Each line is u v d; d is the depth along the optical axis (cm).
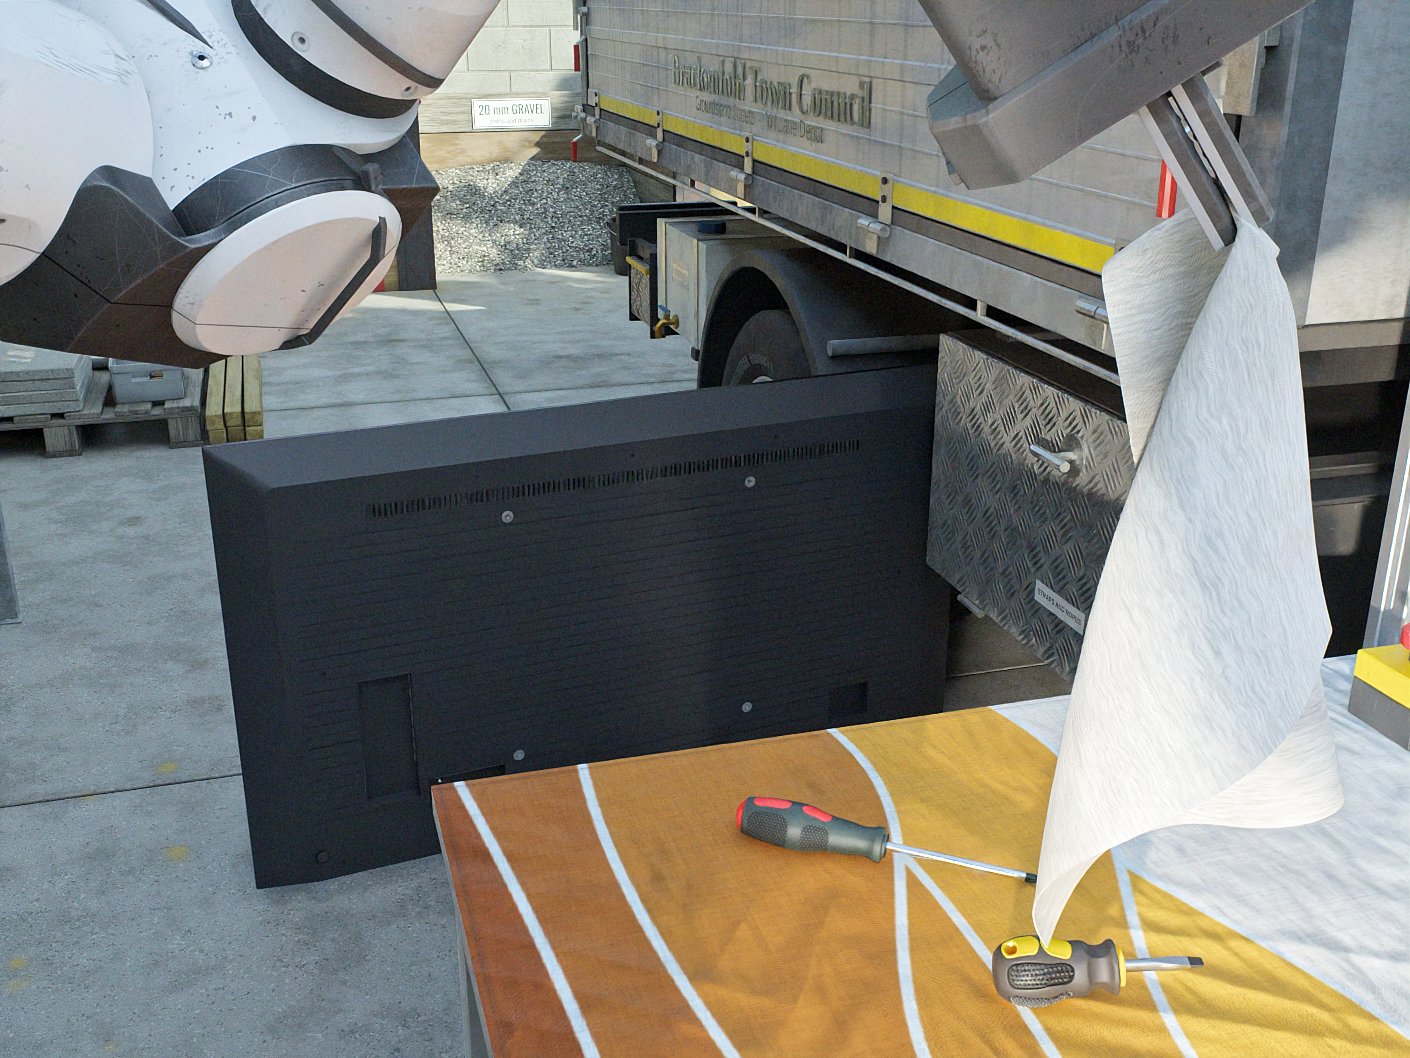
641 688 234.6
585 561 222.9
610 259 740.7
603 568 224.6
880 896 90.3
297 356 554.7
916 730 110.6
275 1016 198.6
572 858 94.2
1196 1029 78.8
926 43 208.0
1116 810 46.8
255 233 41.7
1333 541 153.4
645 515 224.7
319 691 211.8
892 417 237.7
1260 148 140.8
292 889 226.6
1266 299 44.0
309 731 213.1
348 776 218.1
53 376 427.8
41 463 429.4
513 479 213.5
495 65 776.5
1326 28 134.9
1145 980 82.7
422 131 765.8
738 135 292.4
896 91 219.4
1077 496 190.5
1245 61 138.0
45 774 259.7
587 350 564.6
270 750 212.7
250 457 198.4
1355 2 136.2
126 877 229.6
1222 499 44.8
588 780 103.5
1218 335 44.1
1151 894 90.6
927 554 237.7
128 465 427.8
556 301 653.0
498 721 225.6
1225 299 43.9
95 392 454.3
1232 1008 80.5
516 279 702.2
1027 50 39.8
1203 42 39.2
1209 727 45.5
